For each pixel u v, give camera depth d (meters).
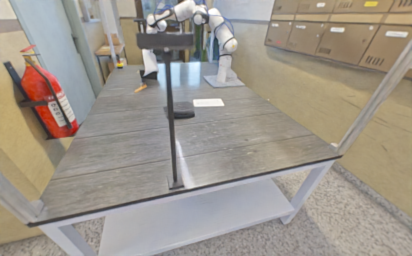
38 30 1.250
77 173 0.653
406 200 1.170
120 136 0.856
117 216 0.986
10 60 0.828
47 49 1.332
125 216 0.987
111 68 2.746
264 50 2.370
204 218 0.985
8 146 0.753
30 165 0.865
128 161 0.711
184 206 1.045
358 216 1.237
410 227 1.162
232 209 1.034
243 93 1.368
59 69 1.472
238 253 1.030
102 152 0.755
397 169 1.194
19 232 1.034
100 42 2.563
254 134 0.891
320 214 1.244
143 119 1.000
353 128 0.699
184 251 1.034
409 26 0.962
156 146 0.796
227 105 1.178
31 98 0.857
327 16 1.374
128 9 3.555
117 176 0.644
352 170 1.477
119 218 0.977
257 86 2.633
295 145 0.820
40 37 1.263
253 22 2.524
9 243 1.053
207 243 1.072
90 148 0.776
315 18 1.471
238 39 2.987
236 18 2.961
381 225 1.185
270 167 0.697
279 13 1.851
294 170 0.756
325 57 1.436
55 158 1.079
